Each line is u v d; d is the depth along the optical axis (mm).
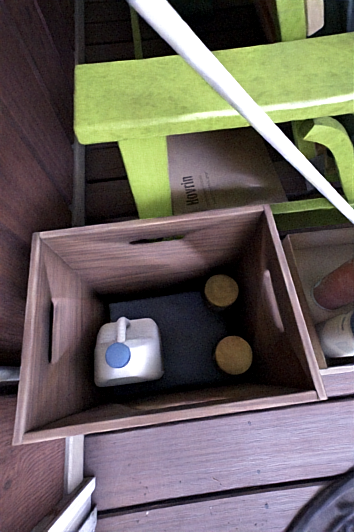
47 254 404
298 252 576
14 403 385
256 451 588
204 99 281
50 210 586
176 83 291
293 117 290
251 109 184
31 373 323
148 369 447
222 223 413
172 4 1164
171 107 278
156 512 553
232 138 917
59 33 826
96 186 863
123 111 277
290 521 545
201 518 549
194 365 611
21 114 514
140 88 289
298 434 598
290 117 289
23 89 537
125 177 879
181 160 885
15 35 559
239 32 1143
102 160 904
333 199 321
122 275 558
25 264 459
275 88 284
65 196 699
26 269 460
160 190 473
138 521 549
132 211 825
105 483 573
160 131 284
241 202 817
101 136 280
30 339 331
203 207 814
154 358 466
